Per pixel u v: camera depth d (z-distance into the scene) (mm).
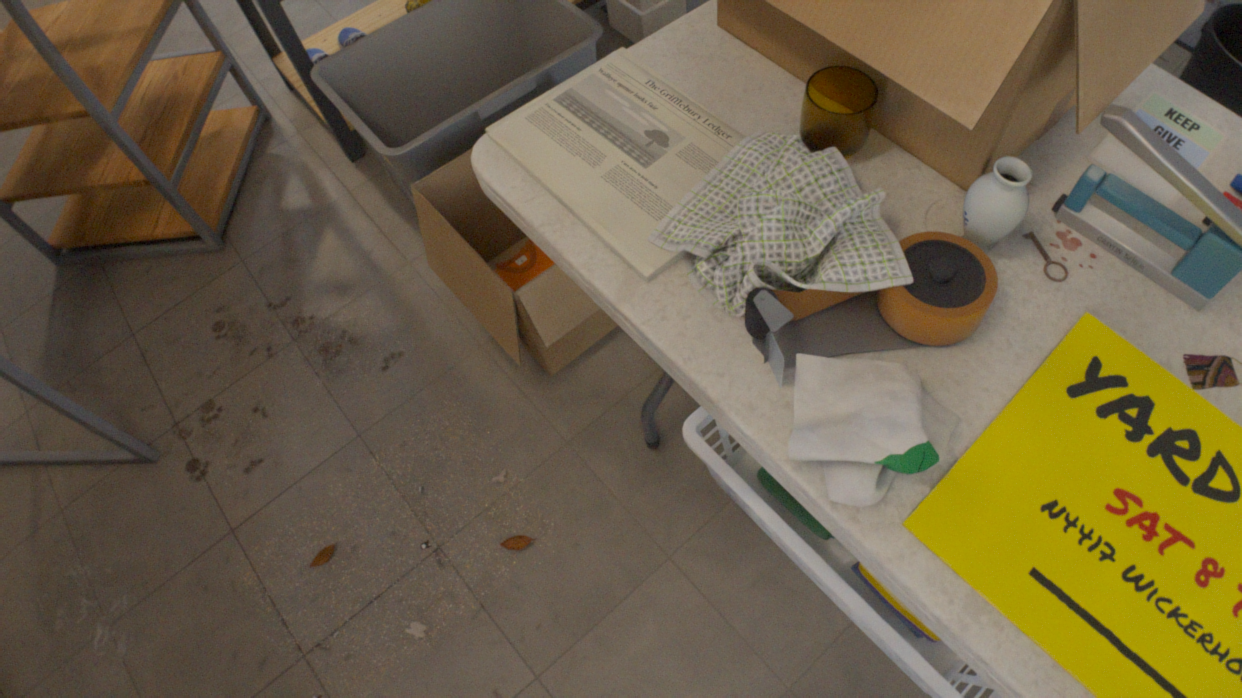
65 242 1625
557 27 1658
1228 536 576
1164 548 573
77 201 1695
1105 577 563
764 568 1283
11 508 1333
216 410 1456
